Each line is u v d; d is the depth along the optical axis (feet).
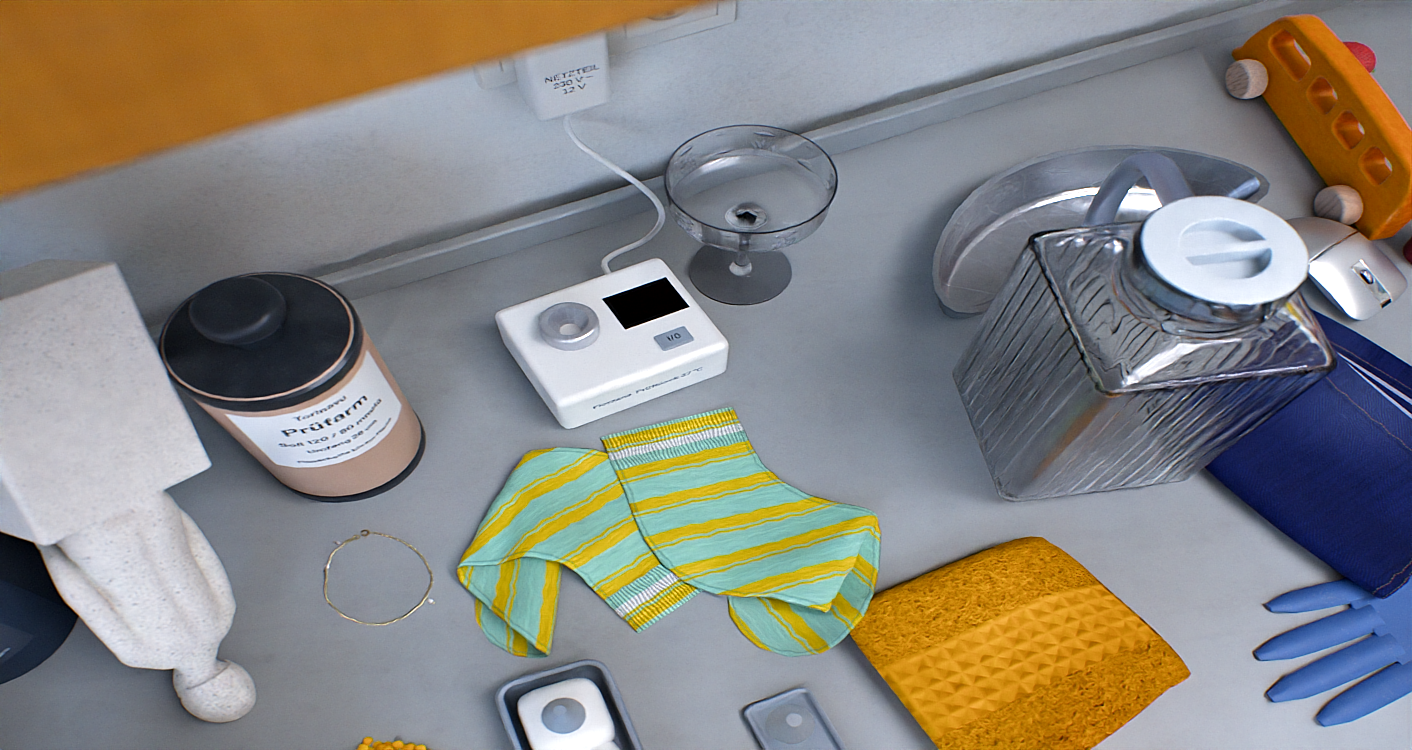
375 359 1.973
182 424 1.850
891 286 2.568
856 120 2.680
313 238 2.403
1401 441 2.361
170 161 2.035
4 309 1.592
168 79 0.614
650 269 2.386
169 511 1.856
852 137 2.705
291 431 1.914
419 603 2.191
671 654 2.150
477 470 2.329
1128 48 2.820
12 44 0.552
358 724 2.079
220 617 1.973
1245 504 2.320
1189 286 1.636
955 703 2.051
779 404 2.415
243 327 1.725
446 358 2.458
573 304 2.287
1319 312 2.552
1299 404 2.399
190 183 2.107
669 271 2.389
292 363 1.815
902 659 2.089
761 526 2.267
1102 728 2.071
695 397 2.420
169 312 2.445
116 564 1.805
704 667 2.140
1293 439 2.359
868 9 2.414
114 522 1.783
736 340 2.492
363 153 2.218
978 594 2.149
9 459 1.636
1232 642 2.179
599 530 2.248
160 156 2.013
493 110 2.250
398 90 2.096
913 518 2.293
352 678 2.120
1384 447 2.353
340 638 2.156
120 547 1.790
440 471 2.327
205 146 2.035
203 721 2.077
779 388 2.434
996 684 2.076
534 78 2.031
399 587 2.206
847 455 2.359
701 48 2.321
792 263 2.594
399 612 2.182
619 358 2.279
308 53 0.637
